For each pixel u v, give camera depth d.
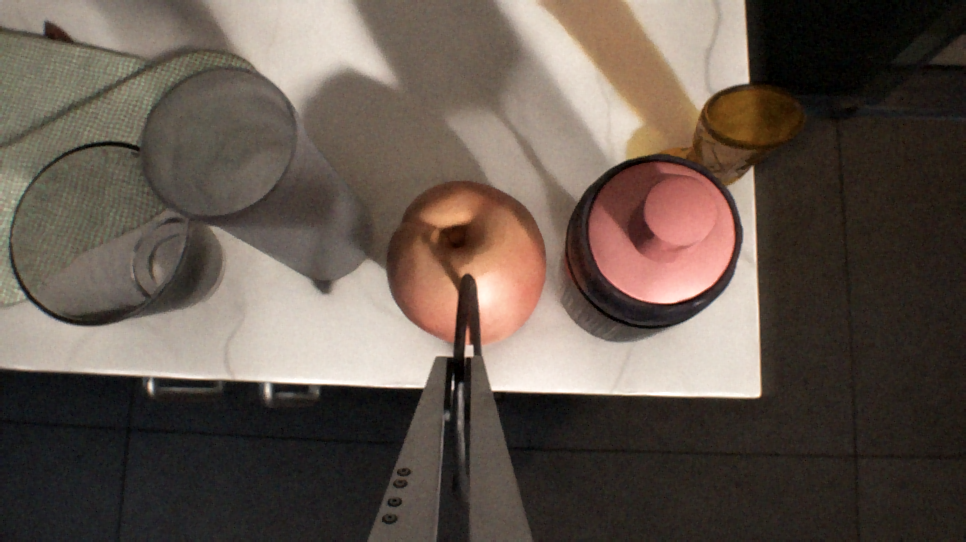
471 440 0.209
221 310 0.408
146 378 0.504
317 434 1.236
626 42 0.430
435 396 0.234
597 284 0.291
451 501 1.205
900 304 1.236
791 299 1.246
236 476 1.227
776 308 1.244
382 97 0.429
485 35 0.434
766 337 1.235
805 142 1.300
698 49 0.427
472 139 0.422
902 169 1.282
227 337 0.405
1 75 0.439
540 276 0.351
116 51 0.443
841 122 1.304
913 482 1.178
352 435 1.233
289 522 1.209
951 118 1.296
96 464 1.240
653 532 1.182
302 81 0.433
